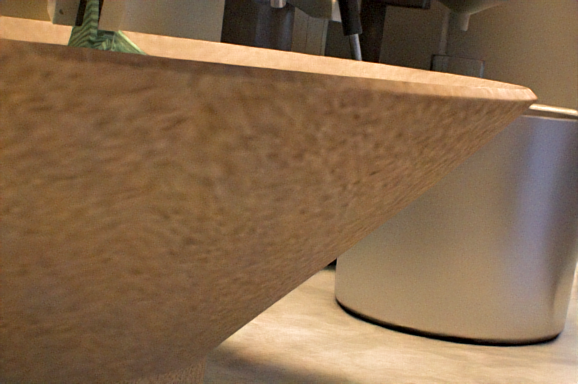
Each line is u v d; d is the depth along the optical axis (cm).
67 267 28.5
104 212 26.9
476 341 59.2
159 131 25.1
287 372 50.2
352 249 61.8
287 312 61.0
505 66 173.5
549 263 59.6
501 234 58.2
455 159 32.5
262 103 25.2
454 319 58.7
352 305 61.7
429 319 59.0
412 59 177.0
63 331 30.8
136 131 24.9
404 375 52.0
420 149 29.6
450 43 175.3
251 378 48.7
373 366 52.8
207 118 25.1
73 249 27.9
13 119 24.3
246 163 26.7
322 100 25.7
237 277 31.2
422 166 30.9
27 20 51.6
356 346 55.9
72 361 32.2
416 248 58.8
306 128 26.3
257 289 32.7
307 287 67.7
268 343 54.5
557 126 58.0
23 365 32.0
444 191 58.0
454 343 58.8
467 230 58.0
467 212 57.9
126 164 25.7
